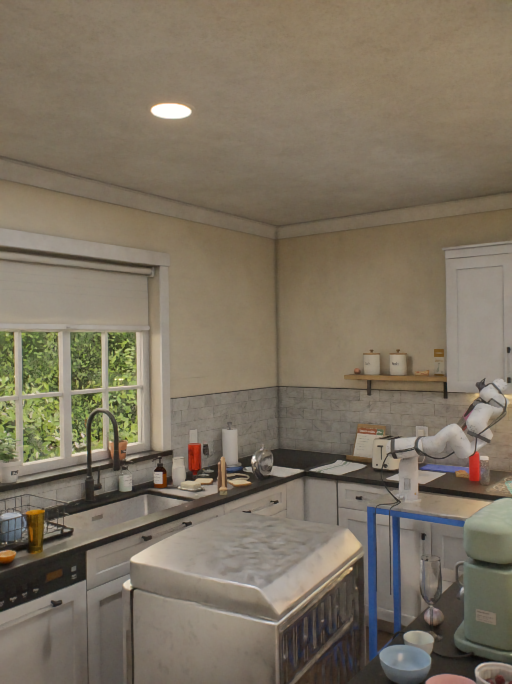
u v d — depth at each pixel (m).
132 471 3.580
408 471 3.123
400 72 2.043
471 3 1.630
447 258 3.656
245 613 1.948
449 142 2.774
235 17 1.682
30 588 2.362
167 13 1.656
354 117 2.447
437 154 2.950
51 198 3.170
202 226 4.105
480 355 3.558
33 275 3.166
